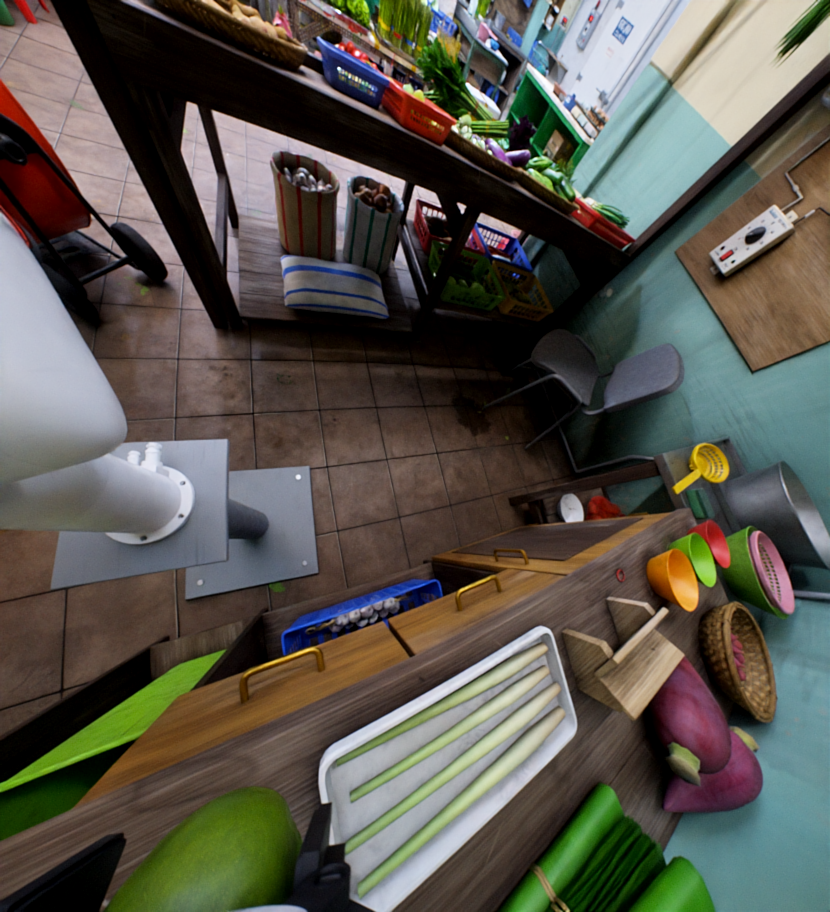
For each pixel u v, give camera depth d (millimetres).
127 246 914
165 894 58
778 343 845
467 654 293
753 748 349
